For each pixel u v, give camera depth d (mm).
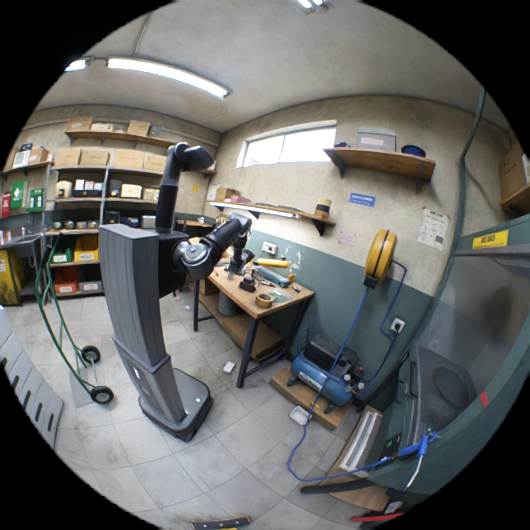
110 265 323
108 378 711
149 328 375
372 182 942
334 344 1072
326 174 1185
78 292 1210
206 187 2565
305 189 1338
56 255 873
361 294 1079
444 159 512
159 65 468
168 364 465
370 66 402
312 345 1059
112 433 345
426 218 713
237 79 906
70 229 1014
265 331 1605
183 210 2442
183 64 575
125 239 280
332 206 1188
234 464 507
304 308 1431
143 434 480
